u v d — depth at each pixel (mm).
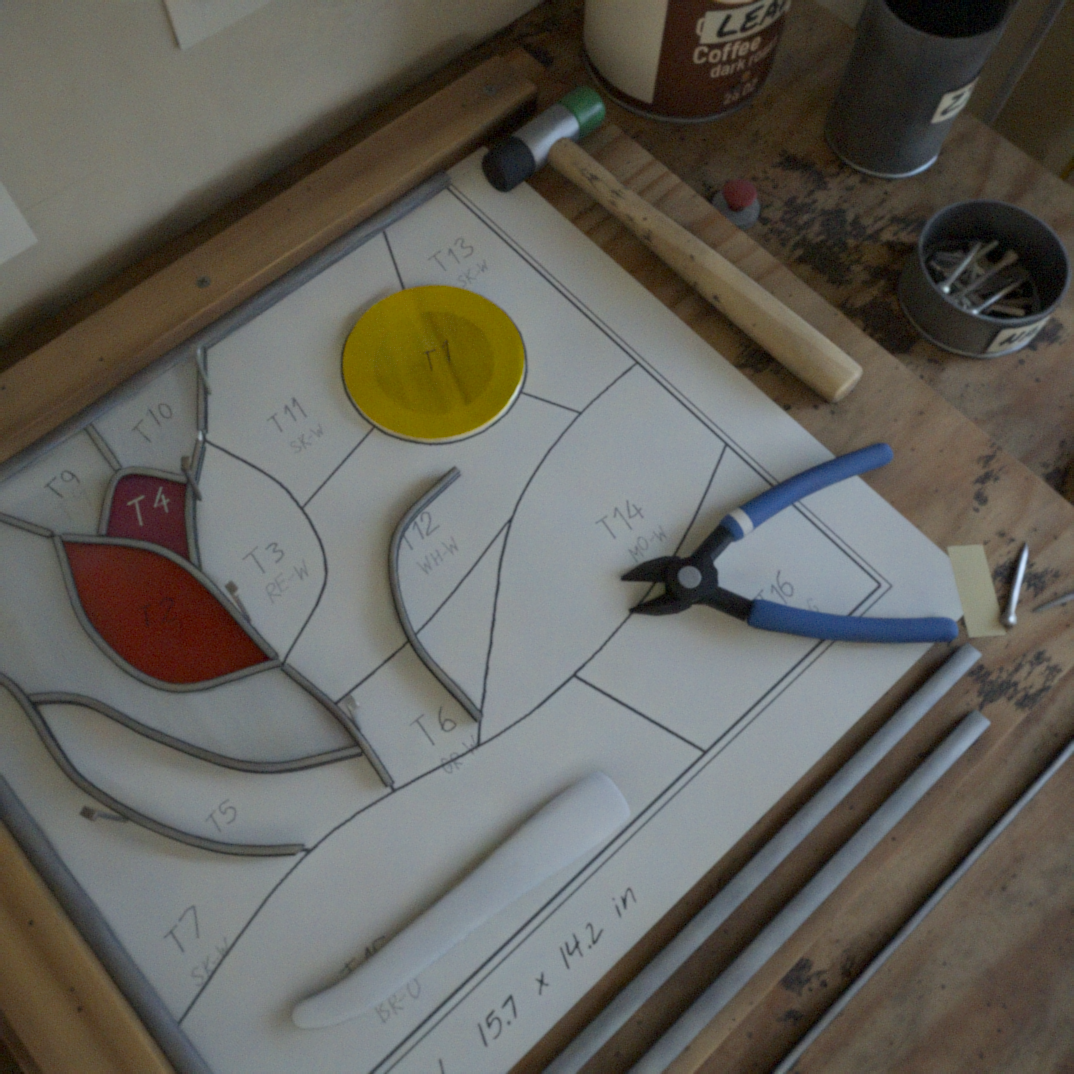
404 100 697
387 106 695
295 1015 457
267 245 602
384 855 489
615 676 525
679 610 534
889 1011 484
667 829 496
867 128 650
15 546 542
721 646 532
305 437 575
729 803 501
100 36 523
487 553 550
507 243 629
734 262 627
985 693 525
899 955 494
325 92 656
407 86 704
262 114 633
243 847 483
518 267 622
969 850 512
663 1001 467
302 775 503
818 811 494
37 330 621
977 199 625
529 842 486
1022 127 1290
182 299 586
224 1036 458
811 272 648
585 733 513
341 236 621
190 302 585
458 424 575
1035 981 491
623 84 680
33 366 567
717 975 471
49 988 447
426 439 573
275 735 506
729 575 547
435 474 567
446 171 650
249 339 599
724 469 572
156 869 485
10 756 504
